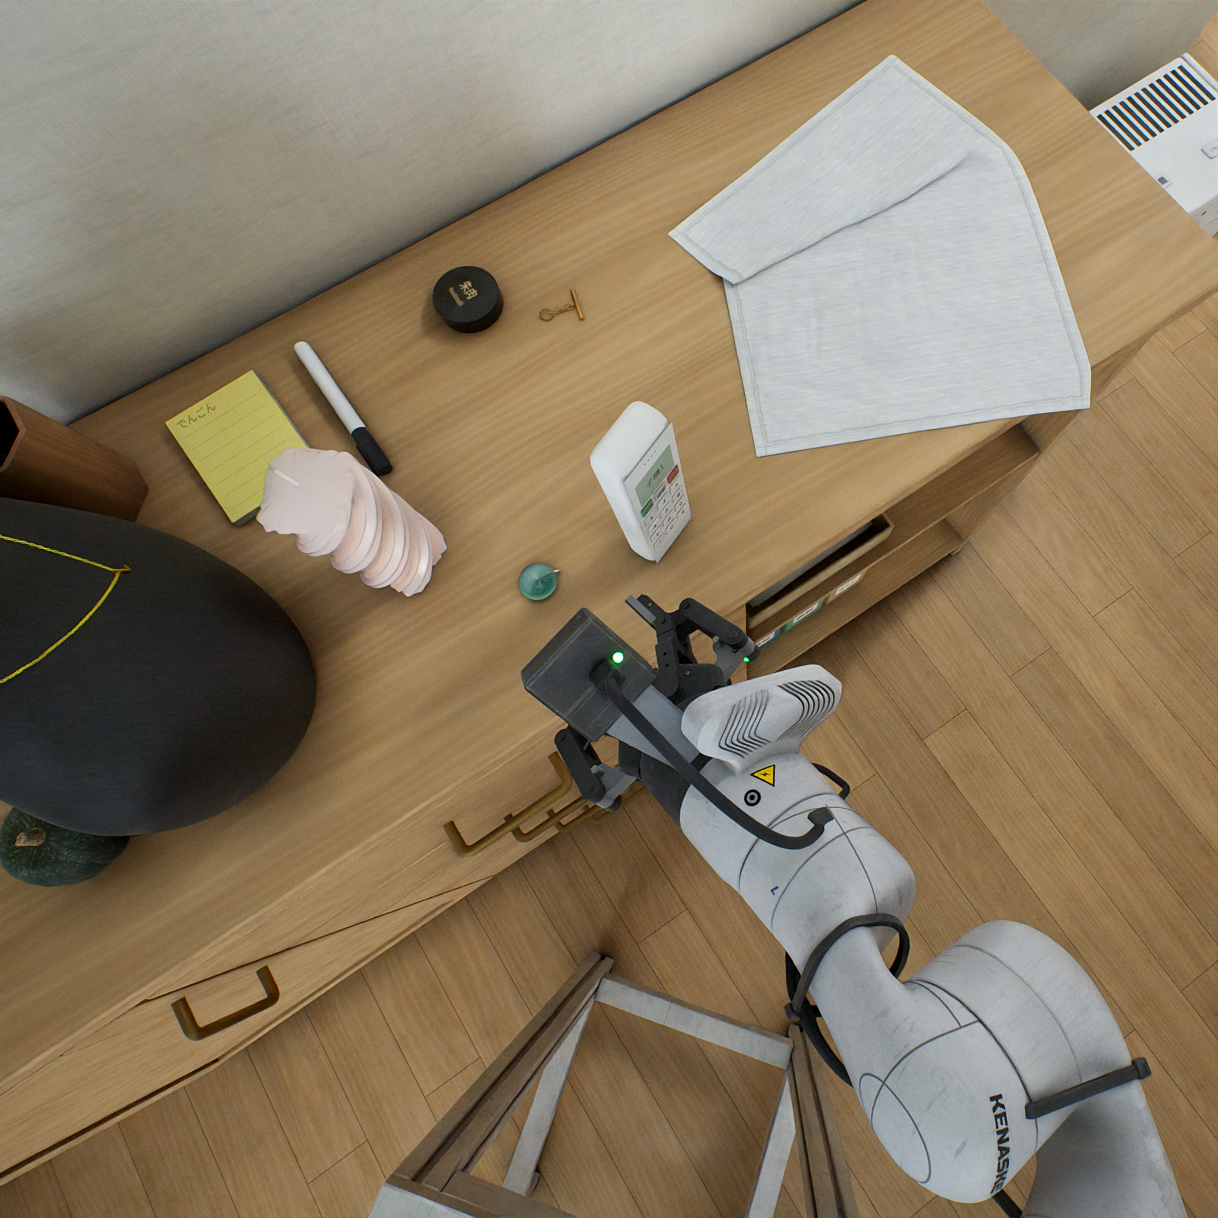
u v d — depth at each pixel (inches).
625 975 53.61
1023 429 42.76
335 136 22.41
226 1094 51.60
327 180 23.35
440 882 38.25
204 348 25.67
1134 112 43.60
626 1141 51.06
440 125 23.99
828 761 57.46
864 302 26.27
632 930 54.36
